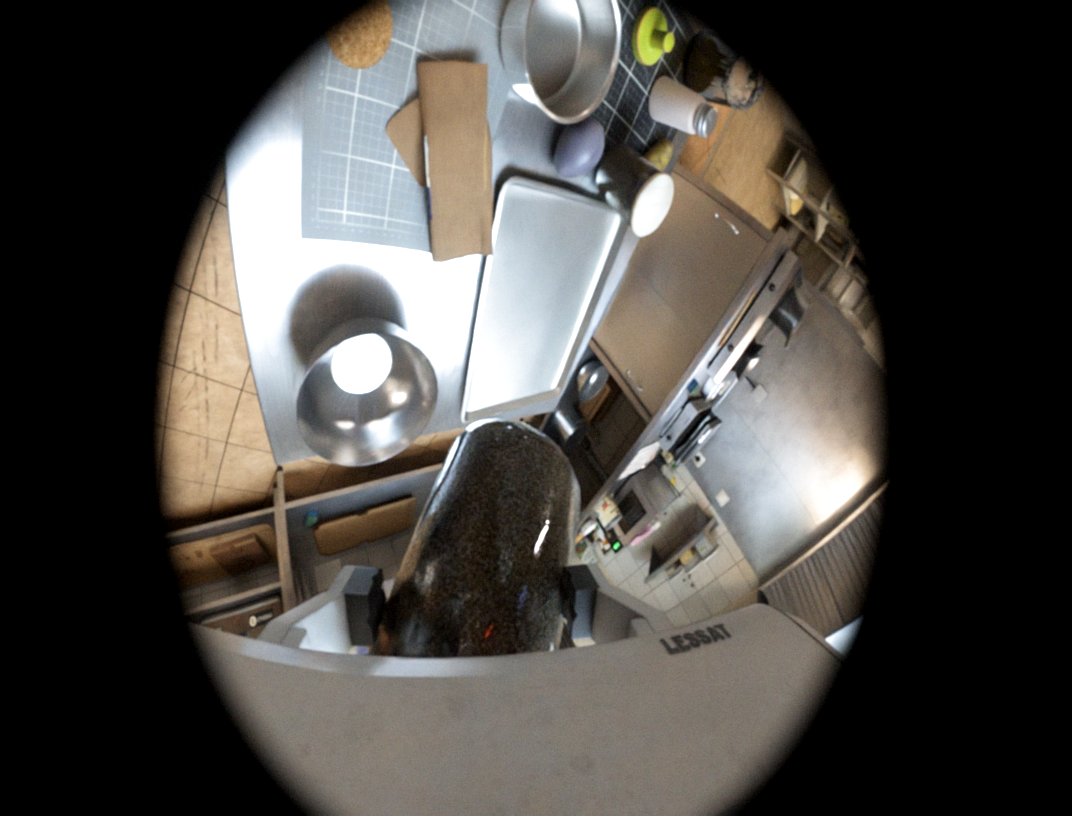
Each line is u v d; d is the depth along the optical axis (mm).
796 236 2725
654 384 1645
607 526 2042
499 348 563
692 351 1442
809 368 1387
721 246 1225
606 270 566
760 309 1193
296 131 207
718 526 1947
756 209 2464
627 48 302
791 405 1494
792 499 1528
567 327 636
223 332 880
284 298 295
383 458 452
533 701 50
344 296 341
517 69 241
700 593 2089
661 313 1553
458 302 449
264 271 264
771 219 2790
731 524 1867
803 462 1462
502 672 56
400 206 311
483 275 442
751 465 1729
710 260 1279
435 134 254
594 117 354
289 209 245
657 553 2385
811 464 1424
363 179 270
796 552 1515
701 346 1375
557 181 400
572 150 333
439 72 228
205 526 1142
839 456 1288
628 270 1679
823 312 1281
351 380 420
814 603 1274
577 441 2454
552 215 433
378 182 281
